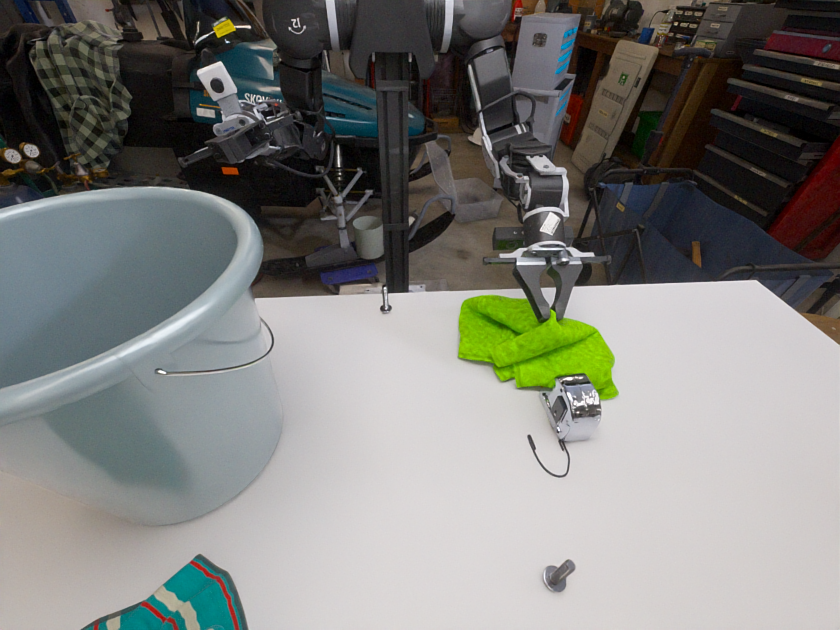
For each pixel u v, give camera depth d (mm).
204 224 370
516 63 2258
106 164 1965
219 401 305
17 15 3557
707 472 439
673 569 365
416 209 2602
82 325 397
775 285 1177
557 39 2102
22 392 184
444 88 4416
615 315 648
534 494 416
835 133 1596
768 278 1382
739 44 2053
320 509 400
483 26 600
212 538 377
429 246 2294
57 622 326
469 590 349
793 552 378
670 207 1807
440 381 533
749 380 545
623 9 3092
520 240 567
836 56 1580
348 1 565
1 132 1917
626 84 2714
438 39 618
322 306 651
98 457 256
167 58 1702
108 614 326
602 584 354
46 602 336
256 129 485
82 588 344
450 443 461
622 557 371
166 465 298
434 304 661
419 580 354
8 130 1798
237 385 321
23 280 346
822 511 408
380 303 660
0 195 1463
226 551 369
